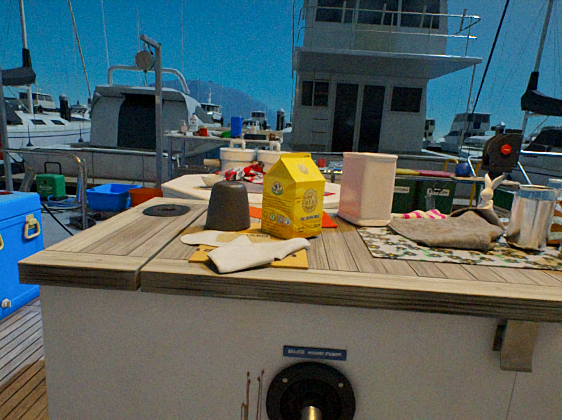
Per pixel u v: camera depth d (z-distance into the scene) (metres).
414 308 0.505
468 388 0.555
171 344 0.553
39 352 1.681
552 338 0.535
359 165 0.805
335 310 0.535
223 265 0.509
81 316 0.547
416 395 0.560
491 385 0.553
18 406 1.370
